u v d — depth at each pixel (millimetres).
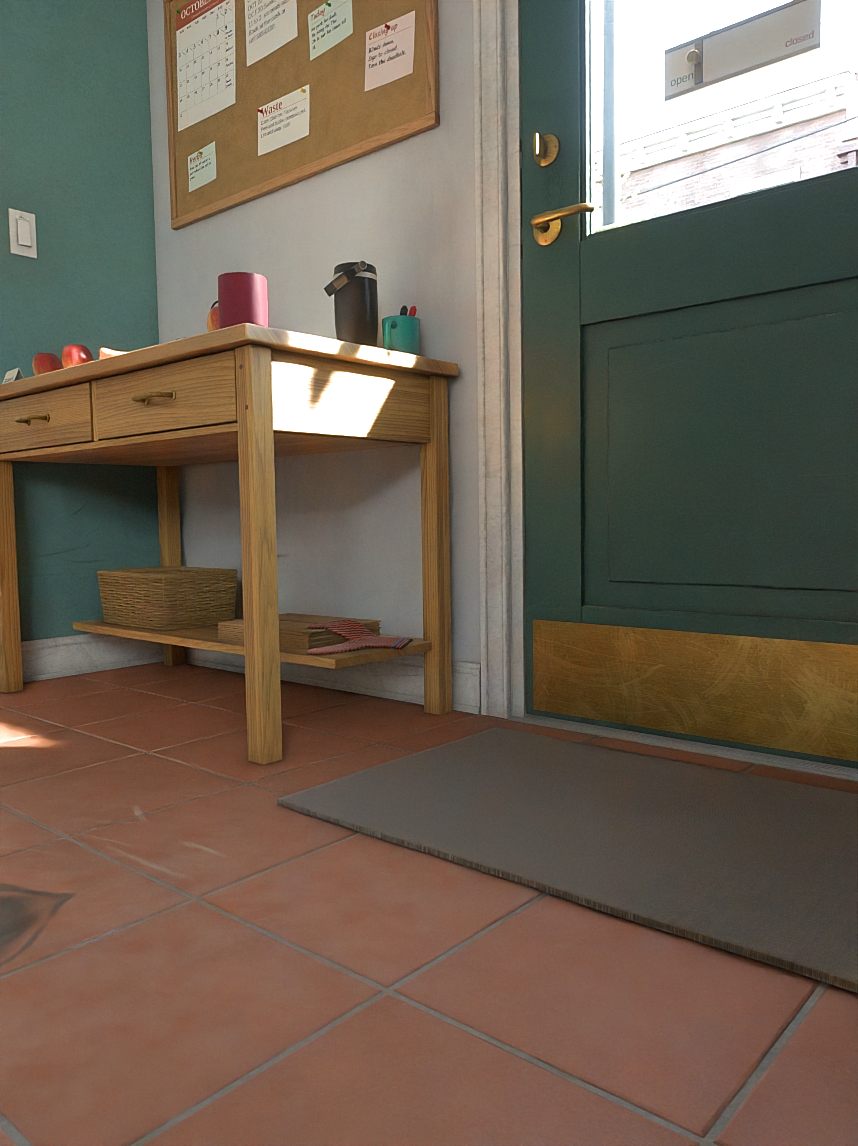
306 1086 666
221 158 2363
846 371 1390
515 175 1765
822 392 1415
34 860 1117
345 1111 637
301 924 930
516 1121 624
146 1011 770
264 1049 713
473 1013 760
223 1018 758
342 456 2145
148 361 1642
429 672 1902
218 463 2479
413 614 2023
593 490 1711
